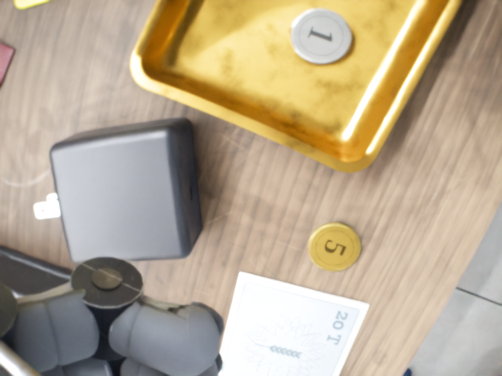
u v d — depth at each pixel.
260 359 0.235
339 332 0.226
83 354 0.070
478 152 0.180
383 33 0.155
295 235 0.202
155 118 0.175
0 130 0.172
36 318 0.062
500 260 1.218
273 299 0.217
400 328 0.227
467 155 0.181
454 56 0.159
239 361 0.236
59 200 0.164
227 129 0.178
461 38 0.154
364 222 0.198
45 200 0.192
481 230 0.199
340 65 0.162
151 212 0.167
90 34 0.153
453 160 0.182
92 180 0.160
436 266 0.209
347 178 0.188
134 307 0.072
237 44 0.158
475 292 1.273
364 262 0.208
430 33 0.140
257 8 0.150
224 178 0.189
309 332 0.226
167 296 0.219
